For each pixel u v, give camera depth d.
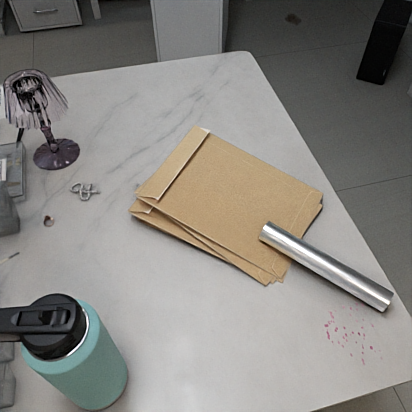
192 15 2.204
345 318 0.685
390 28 2.134
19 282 0.723
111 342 0.522
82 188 0.851
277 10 2.991
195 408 0.595
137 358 0.640
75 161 0.918
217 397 0.605
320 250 0.718
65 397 0.603
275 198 0.815
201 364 0.635
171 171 0.802
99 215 0.821
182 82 1.117
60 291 0.713
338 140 2.086
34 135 0.973
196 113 1.031
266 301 0.704
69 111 1.033
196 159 0.836
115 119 1.014
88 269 0.741
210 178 0.817
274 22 2.874
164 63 1.176
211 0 2.130
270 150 0.946
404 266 1.613
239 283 0.725
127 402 0.599
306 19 2.906
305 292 0.715
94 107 1.044
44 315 0.415
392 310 0.695
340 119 2.194
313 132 2.124
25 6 2.611
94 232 0.794
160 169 0.809
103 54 2.590
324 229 0.803
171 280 0.728
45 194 0.855
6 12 2.939
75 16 2.742
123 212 0.826
